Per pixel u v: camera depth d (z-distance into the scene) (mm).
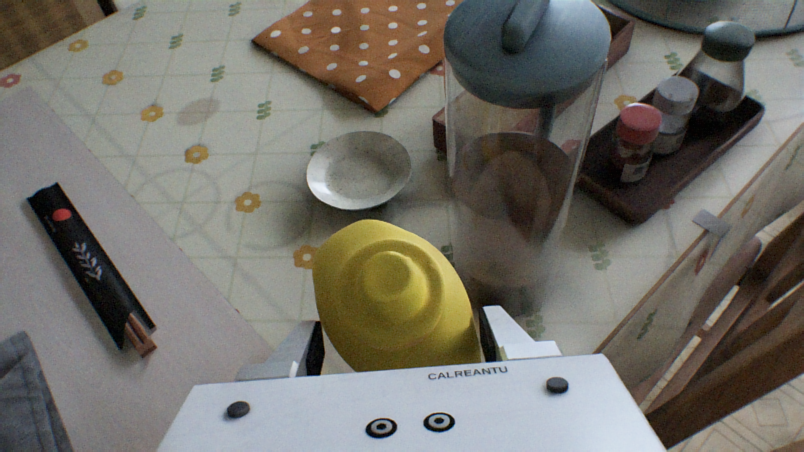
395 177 597
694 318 791
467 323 242
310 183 588
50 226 595
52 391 493
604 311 503
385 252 205
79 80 736
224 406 173
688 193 570
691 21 722
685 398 521
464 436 152
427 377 179
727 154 595
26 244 587
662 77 667
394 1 779
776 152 595
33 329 530
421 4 769
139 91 716
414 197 590
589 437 148
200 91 708
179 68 737
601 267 528
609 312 502
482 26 333
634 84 664
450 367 184
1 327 533
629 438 147
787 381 414
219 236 578
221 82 715
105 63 753
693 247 539
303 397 174
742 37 539
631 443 145
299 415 166
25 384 496
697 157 590
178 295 540
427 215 576
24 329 530
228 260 561
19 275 566
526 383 172
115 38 783
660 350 590
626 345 537
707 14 728
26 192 629
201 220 591
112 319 525
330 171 609
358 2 783
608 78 673
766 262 843
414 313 217
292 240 569
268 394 177
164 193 616
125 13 816
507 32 309
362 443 153
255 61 734
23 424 474
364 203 578
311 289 535
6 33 1625
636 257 532
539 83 306
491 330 227
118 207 608
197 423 166
